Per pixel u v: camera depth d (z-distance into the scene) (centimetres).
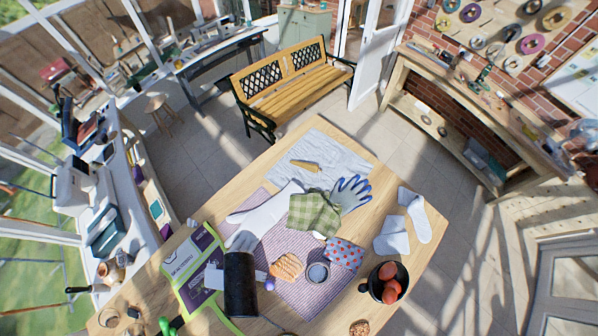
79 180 60.6
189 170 179.4
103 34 245.9
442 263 134.4
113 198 75.7
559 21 53.0
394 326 113.6
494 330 96.7
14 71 154.3
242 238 61.8
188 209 160.7
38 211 148.8
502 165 153.1
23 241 125.8
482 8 83.1
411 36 151.7
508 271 120.4
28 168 189.8
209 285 50.4
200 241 61.2
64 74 201.8
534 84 86.6
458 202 160.6
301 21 204.2
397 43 172.2
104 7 213.8
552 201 98.7
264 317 50.9
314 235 61.4
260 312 52.3
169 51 210.6
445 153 188.6
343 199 67.4
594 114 61.5
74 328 92.4
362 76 168.8
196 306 51.4
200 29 140.0
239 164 181.6
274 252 61.8
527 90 93.5
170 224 130.8
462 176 174.6
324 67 189.8
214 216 67.3
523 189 110.2
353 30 343.1
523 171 132.3
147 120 191.9
